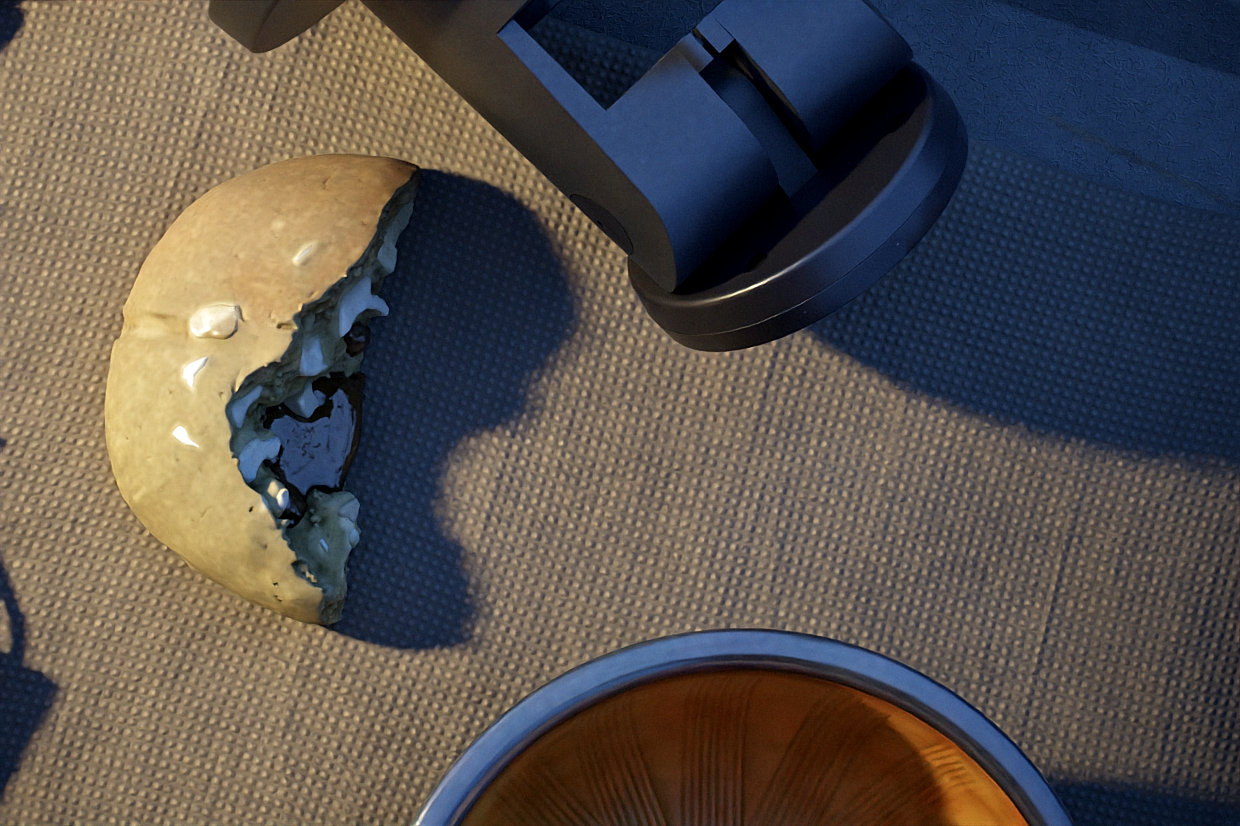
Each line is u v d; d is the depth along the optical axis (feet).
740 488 2.246
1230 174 2.293
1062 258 2.273
